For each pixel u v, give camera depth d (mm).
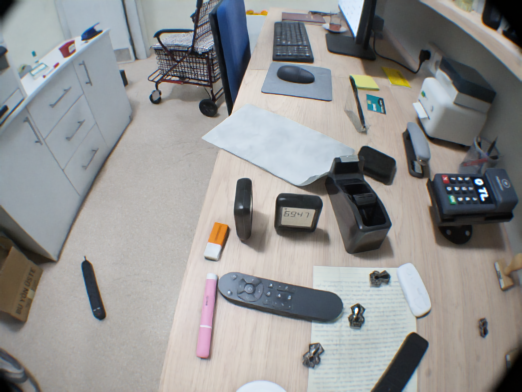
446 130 535
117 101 1611
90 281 1091
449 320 327
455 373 270
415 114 651
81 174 1354
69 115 1171
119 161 1617
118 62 2589
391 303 358
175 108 1936
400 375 275
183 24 2373
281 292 367
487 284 351
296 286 371
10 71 695
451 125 520
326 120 619
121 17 2135
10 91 730
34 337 913
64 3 1894
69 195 1262
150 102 2016
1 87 672
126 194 1451
